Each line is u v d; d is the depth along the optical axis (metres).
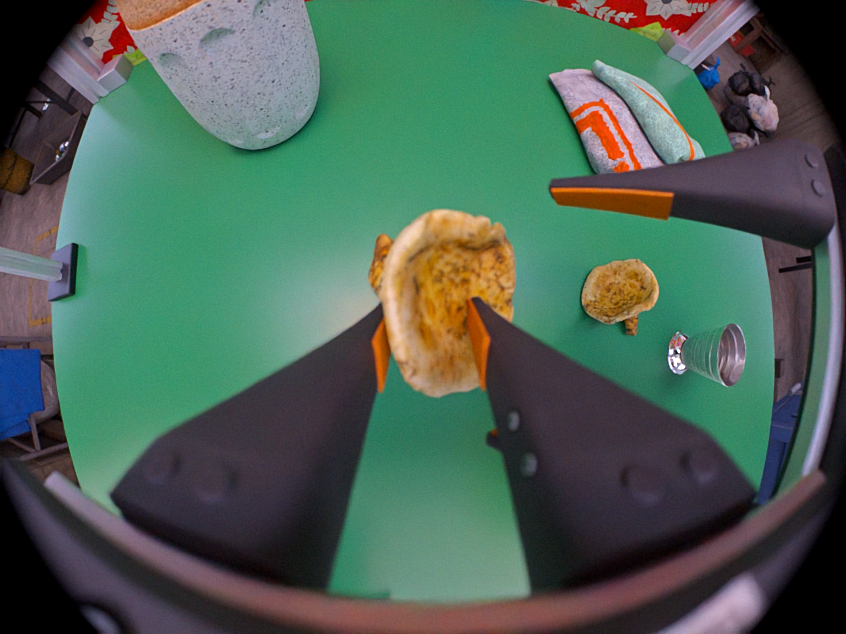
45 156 0.826
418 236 0.073
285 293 0.222
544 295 0.238
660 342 0.246
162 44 0.083
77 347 0.197
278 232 0.224
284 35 0.129
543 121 0.249
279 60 0.143
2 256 0.098
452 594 0.216
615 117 0.216
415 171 0.235
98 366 0.199
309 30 0.153
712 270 0.259
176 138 0.219
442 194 0.236
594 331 0.240
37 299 0.894
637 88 0.200
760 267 0.272
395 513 0.218
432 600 0.214
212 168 0.221
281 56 0.142
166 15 0.067
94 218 0.206
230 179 0.222
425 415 0.225
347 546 0.212
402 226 0.232
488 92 0.246
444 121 0.240
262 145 0.215
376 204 0.231
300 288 0.223
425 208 0.234
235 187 0.222
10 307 0.843
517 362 0.052
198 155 0.221
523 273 0.237
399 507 0.218
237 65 0.124
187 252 0.216
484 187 0.239
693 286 0.254
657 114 0.197
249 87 0.145
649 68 0.275
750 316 0.263
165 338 0.210
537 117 0.249
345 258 0.227
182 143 0.220
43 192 0.917
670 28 0.247
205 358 0.213
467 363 0.103
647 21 0.251
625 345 0.242
